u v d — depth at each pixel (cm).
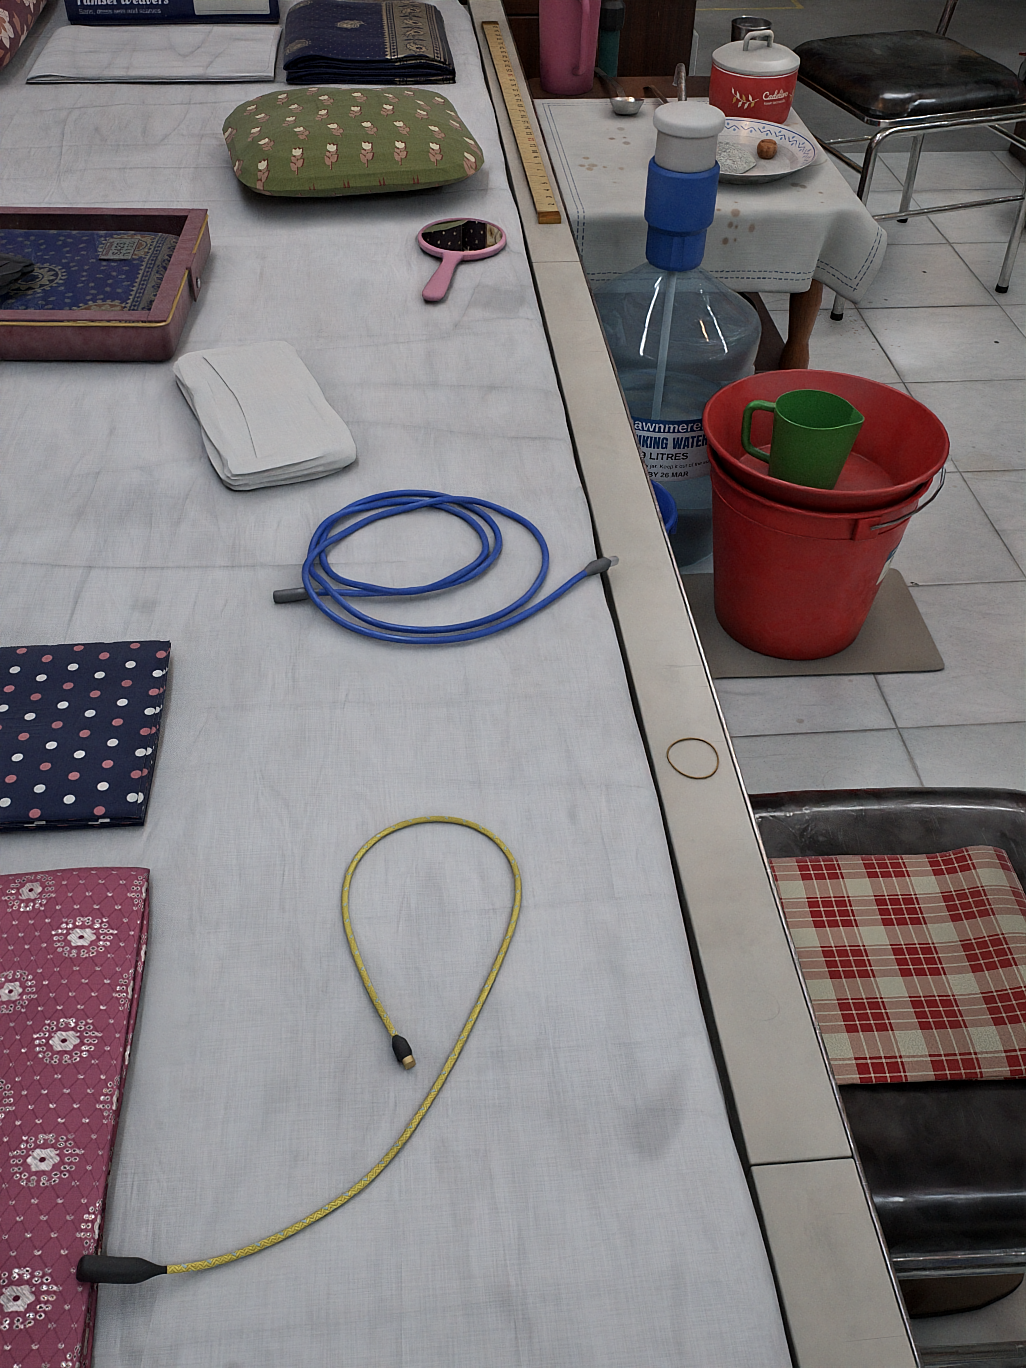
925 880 100.0
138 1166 75.0
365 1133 76.7
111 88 210.7
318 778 97.9
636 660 111.5
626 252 195.6
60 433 133.1
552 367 147.3
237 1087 78.7
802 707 177.8
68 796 93.8
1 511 122.9
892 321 263.4
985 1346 96.4
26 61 219.7
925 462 171.5
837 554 168.1
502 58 229.2
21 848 92.4
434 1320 69.0
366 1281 70.4
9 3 213.4
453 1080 79.5
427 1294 70.0
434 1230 72.6
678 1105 78.3
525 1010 83.3
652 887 90.7
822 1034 89.7
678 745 104.0
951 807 106.5
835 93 246.5
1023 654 187.1
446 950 86.5
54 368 143.1
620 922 88.4
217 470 126.0
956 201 310.1
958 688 181.3
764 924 91.0
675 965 85.9
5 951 83.3
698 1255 71.6
